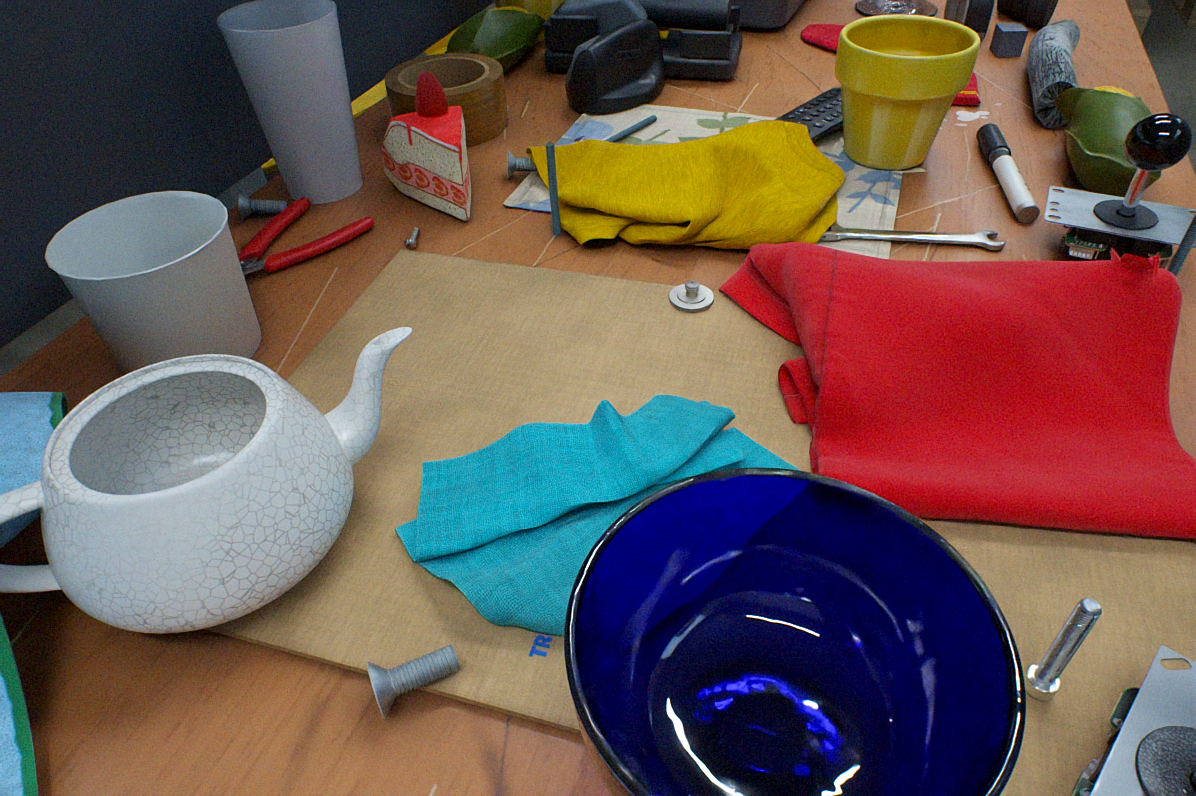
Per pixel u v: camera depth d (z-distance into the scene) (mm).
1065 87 701
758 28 938
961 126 723
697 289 521
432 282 559
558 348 498
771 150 651
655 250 588
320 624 357
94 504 305
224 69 654
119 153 579
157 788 312
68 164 544
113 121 570
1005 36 830
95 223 482
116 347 466
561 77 851
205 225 503
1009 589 357
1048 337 430
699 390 464
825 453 411
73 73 535
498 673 336
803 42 900
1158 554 367
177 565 312
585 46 731
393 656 344
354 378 384
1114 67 811
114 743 326
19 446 387
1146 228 524
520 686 332
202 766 317
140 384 366
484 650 345
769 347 490
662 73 796
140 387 367
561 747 317
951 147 693
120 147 579
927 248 573
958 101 753
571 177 636
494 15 830
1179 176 639
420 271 570
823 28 910
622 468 398
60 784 314
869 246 576
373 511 405
